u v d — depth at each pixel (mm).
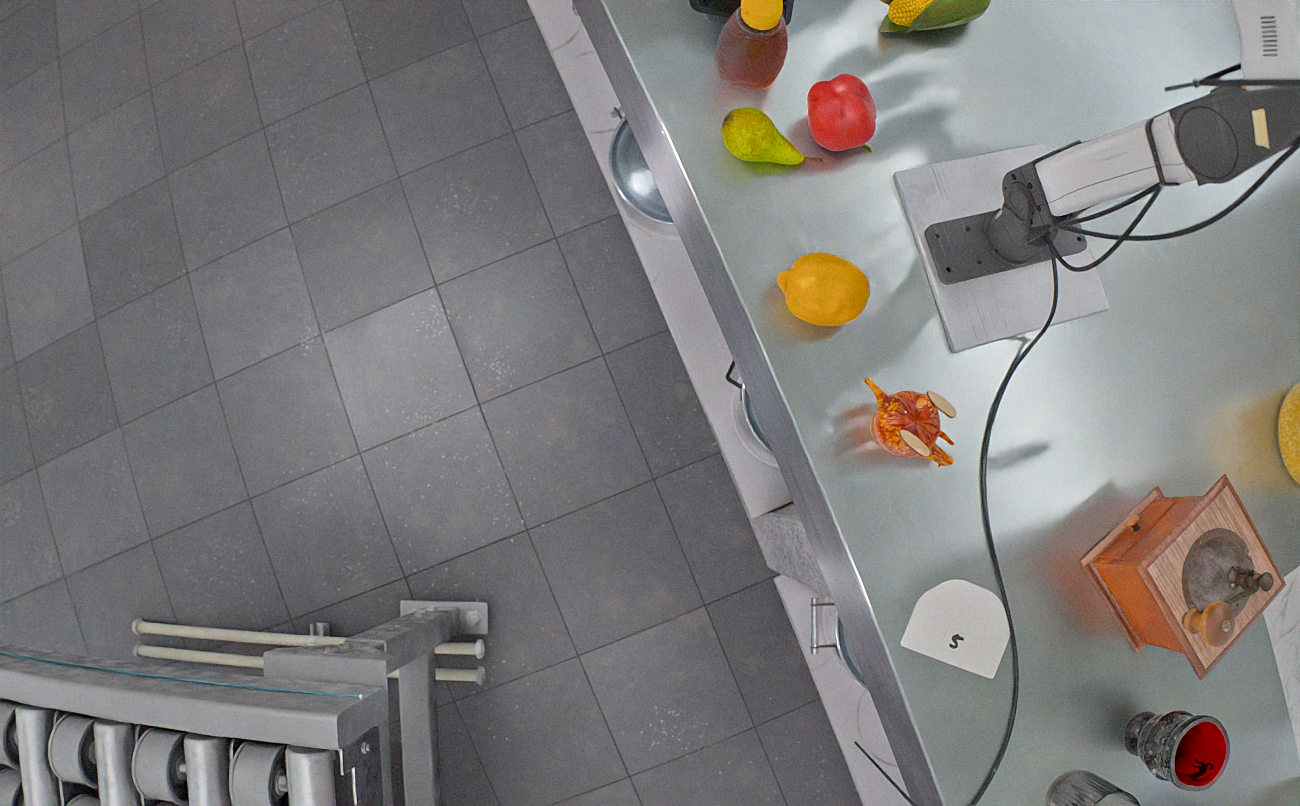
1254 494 791
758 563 1664
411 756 1384
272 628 1640
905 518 789
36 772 866
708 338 1551
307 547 1667
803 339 816
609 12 873
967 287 814
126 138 1815
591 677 1629
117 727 877
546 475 1691
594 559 1666
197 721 867
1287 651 761
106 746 863
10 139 1823
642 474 1692
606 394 1716
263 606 1647
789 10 825
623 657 1636
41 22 1880
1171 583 654
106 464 1691
